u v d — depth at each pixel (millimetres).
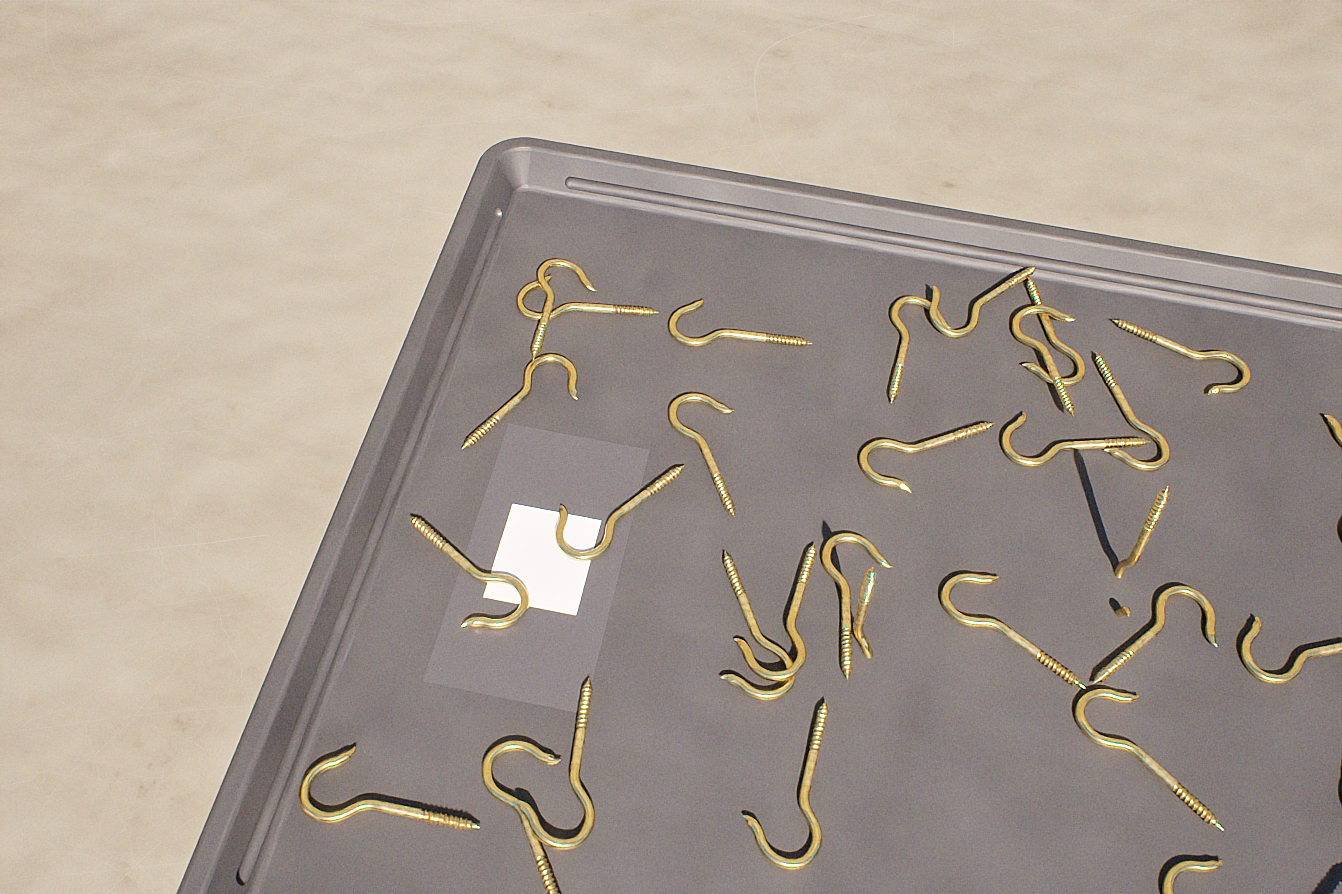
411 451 663
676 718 589
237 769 542
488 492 655
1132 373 722
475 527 643
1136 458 688
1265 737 598
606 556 636
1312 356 736
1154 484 678
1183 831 570
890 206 758
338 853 546
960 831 565
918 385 709
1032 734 593
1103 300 753
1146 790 580
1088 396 711
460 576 626
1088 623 628
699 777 573
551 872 546
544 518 647
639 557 637
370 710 584
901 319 737
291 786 561
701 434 683
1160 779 581
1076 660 616
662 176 768
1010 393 709
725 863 552
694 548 642
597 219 772
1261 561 654
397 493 648
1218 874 559
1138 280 757
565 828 557
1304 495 679
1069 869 557
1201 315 750
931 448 685
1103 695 602
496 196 760
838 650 613
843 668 603
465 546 636
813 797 570
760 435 684
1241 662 620
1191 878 558
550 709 588
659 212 777
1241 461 690
